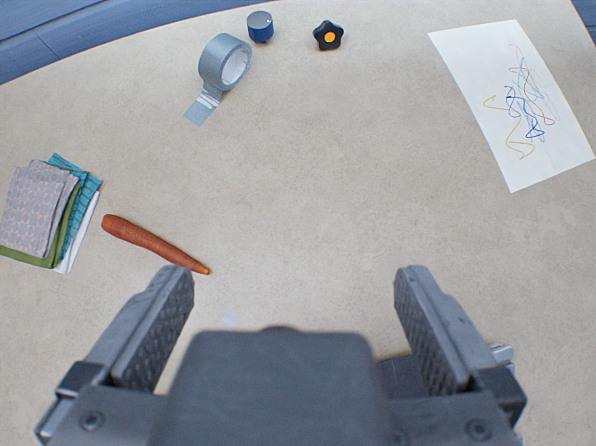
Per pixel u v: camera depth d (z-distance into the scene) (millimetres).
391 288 446
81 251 473
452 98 495
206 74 462
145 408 53
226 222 472
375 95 499
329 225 465
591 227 446
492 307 434
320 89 505
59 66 542
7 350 447
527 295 434
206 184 483
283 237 465
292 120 496
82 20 518
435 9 531
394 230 460
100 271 466
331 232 463
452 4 533
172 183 486
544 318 425
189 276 122
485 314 432
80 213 470
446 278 445
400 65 509
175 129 502
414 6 533
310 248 460
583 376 404
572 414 394
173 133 501
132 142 502
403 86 501
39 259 454
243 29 533
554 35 517
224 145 493
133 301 98
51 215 461
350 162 481
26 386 435
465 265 447
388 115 492
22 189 482
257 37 495
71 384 64
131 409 53
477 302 436
